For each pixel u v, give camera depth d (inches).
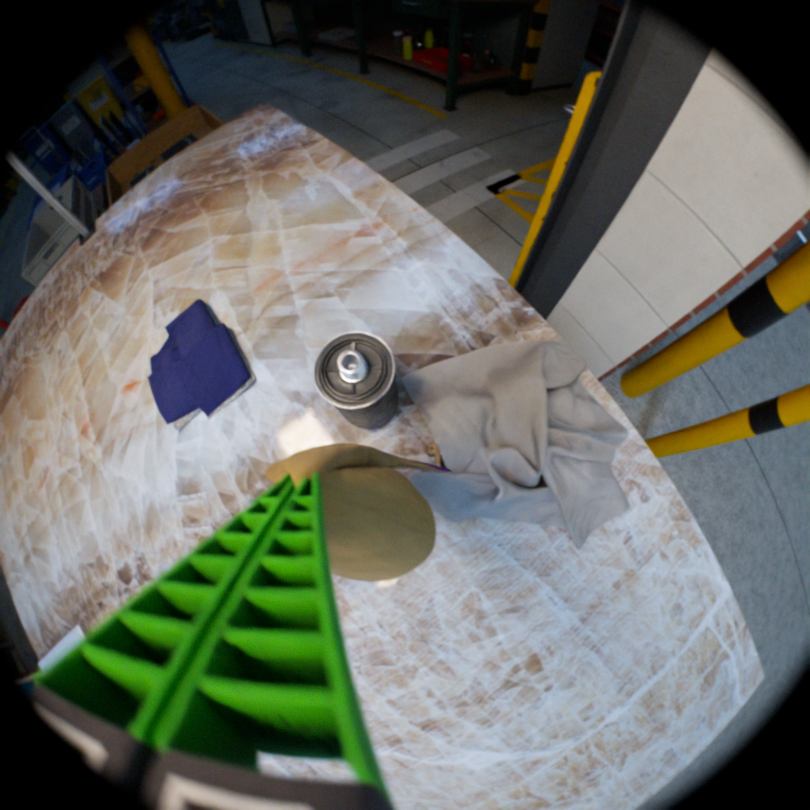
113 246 21.44
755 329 21.48
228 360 17.10
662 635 13.58
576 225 23.06
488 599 14.84
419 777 12.10
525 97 68.75
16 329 20.50
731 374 47.70
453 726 13.07
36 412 17.95
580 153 18.40
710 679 12.15
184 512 16.10
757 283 19.39
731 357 48.53
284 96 71.95
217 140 24.21
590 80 12.21
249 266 19.62
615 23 61.80
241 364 17.15
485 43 59.42
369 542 5.49
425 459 16.53
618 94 12.73
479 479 14.69
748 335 22.84
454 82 57.24
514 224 55.29
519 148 61.41
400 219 20.07
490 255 53.56
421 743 12.82
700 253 14.94
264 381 17.70
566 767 11.66
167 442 17.05
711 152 9.70
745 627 12.80
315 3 52.01
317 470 4.26
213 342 17.07
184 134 60.78
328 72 75.56
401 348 17.90
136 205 22.63
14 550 15.04
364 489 5.07
